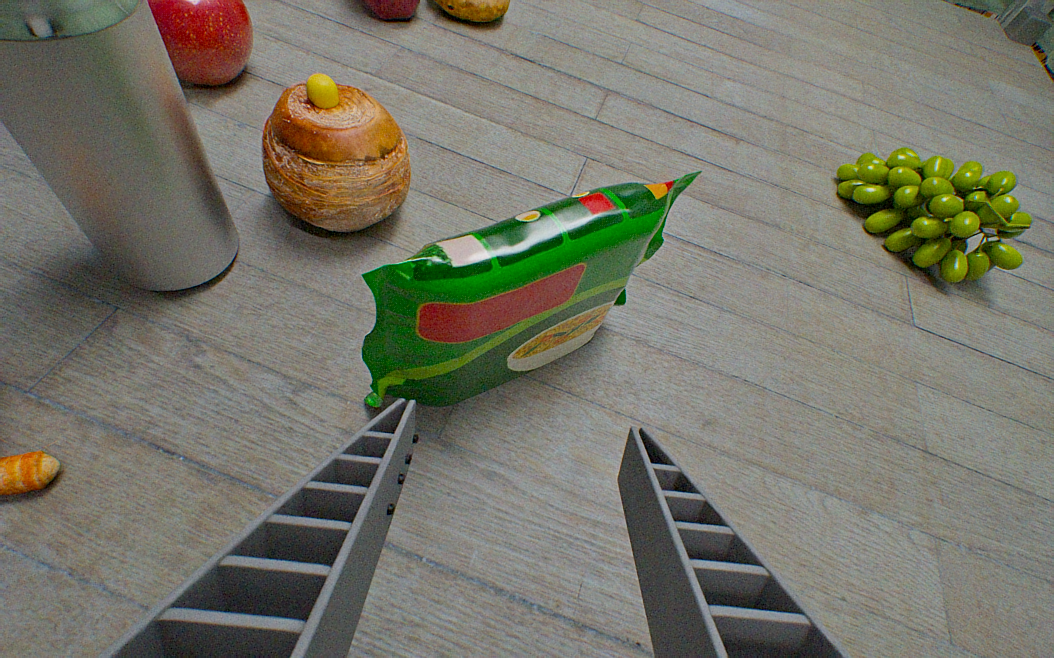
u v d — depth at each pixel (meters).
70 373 0.249
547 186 0.395
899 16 0.768
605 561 0.246
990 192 0.384
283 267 0.307
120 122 0.201
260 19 0.449
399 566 0.229
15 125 0.194
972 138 0.581
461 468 0.259
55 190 0.223
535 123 0.439
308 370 0.273
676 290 0.358
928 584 0.270
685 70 0.544
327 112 0.280
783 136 0.504
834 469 0.299
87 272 0.281
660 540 0.105
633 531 0.124
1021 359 0.384
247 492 0.234
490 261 0.195
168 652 0.073
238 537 0.085
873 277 0.406
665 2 0.635
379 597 0.220
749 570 0.093
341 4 0.489
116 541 0.214
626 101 0.486
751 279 0.378
